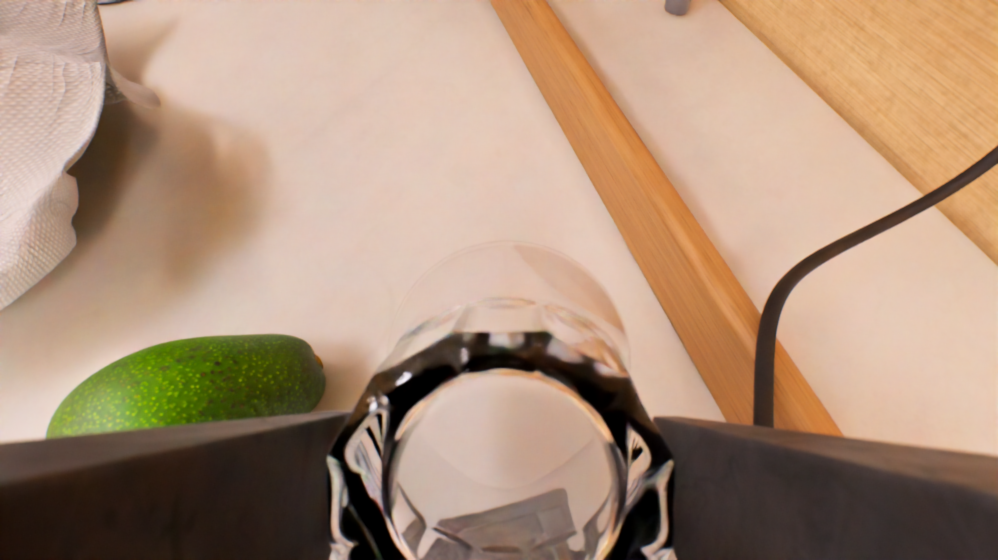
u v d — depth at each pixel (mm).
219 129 326
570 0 414
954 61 265
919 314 248
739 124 327
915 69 285
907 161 301
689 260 214
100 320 247
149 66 365
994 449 211
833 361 234
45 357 236
